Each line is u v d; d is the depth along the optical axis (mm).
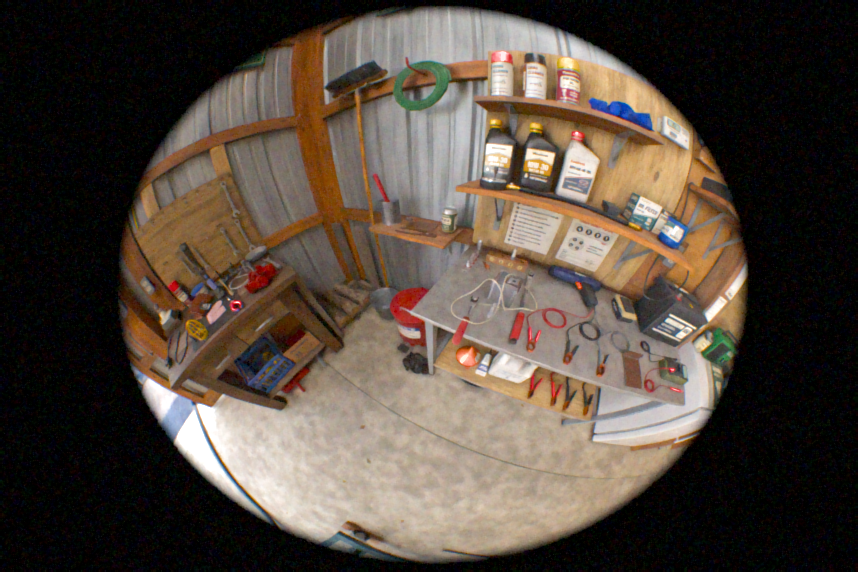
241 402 774
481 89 378
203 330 397
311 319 934
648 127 119
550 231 602
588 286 560
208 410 585
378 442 768
